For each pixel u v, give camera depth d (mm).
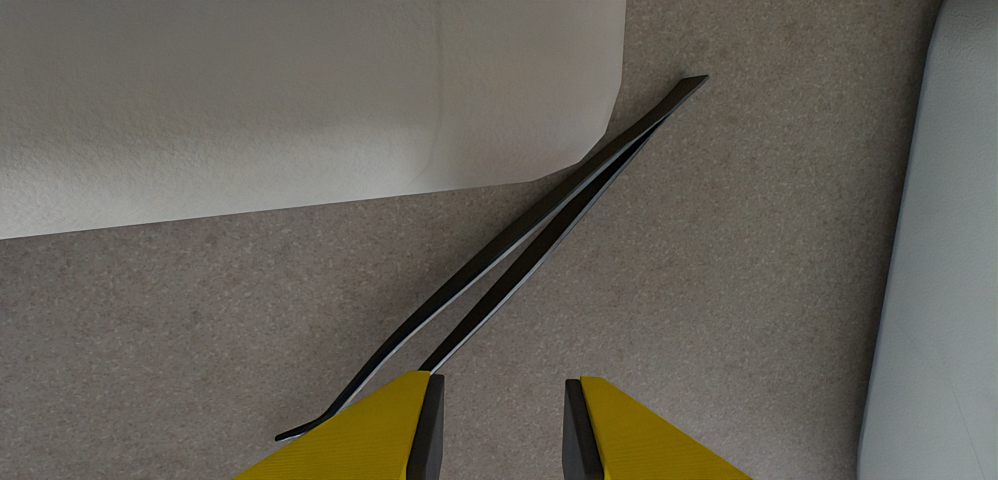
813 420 316
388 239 237
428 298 247
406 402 114
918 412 287
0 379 214
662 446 101
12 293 208
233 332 230
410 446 101
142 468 234
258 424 241
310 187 94
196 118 85
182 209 91
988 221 255
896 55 276
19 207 83
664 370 285
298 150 90
